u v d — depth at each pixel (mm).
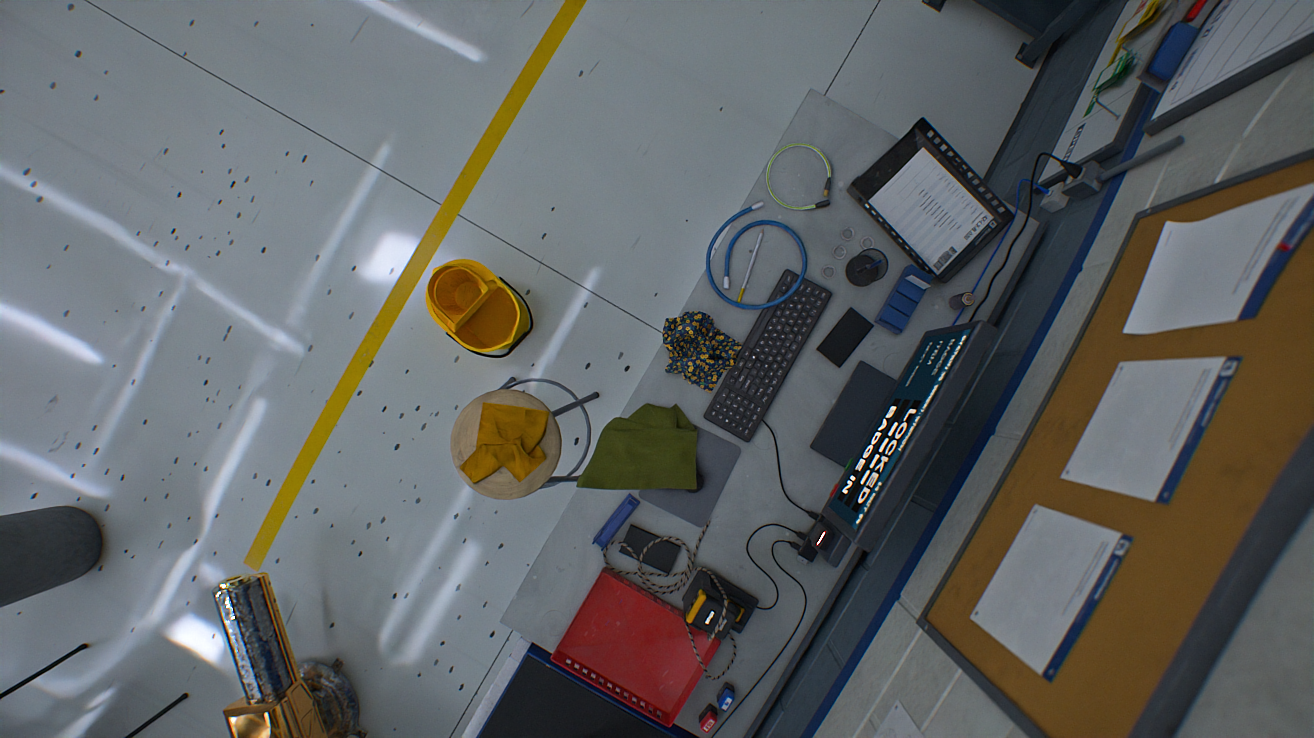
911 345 1805
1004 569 1120
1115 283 1262
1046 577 1001
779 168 1817
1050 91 2424
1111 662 778
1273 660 644
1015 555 1112
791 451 1804
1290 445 711
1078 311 1406
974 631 1104
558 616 1802
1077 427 1142
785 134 1818
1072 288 1487
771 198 1816
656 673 1793
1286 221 896
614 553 1804
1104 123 1701
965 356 1375
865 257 1808
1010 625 1019
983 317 1805
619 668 1794
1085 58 2203
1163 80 1444
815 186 1815
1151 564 805
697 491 1782
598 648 1796
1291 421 725
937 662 1199
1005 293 1781
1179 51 1423
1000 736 926
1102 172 1573
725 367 1786
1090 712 765
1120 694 738
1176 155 1308
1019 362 1551
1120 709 727
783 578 1798
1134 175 1451
